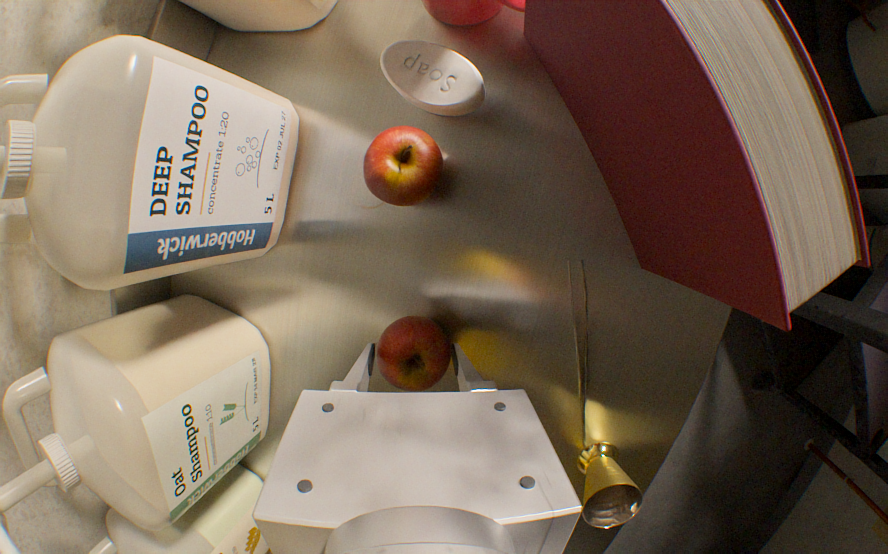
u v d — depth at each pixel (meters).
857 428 0.493
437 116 0.277
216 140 0.193
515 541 0.112
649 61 0.116
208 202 0.204
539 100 0.264
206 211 0.204
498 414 0.168
